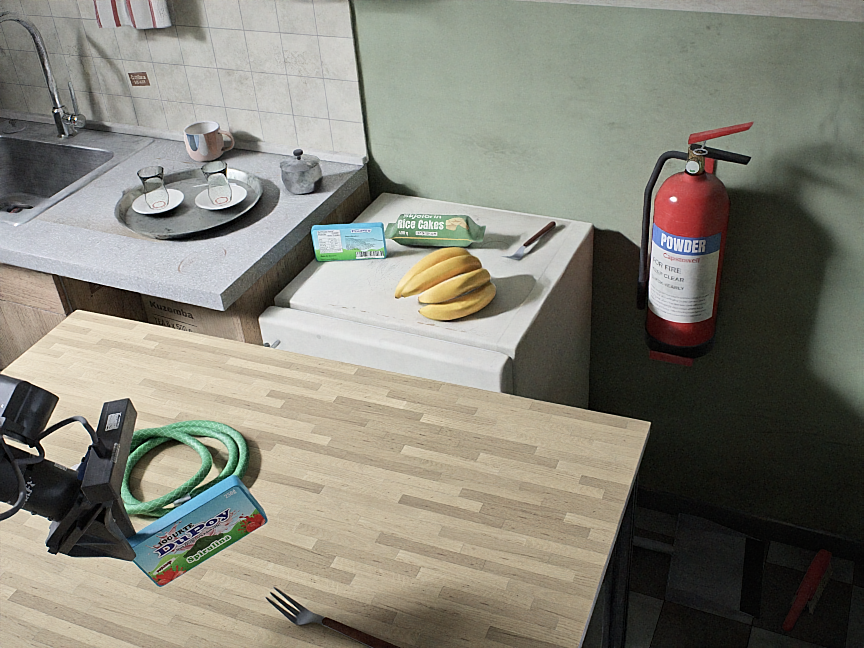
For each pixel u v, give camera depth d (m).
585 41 1.854
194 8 2.199
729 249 1.968
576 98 1.928
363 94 2.143
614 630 1.613
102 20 2.250
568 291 1.941
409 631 1.105
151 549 1.066
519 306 1.789
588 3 1.809
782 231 1.896
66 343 1.659
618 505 1.247
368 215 2.138
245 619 1.136
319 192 2.118
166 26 2.182
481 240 1.949
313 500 1.295
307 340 1.808
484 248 1.978
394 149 2.190
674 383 2.218
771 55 1.718
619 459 1.318
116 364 1.595
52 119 2.582
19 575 1.218
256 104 2.278
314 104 2.205
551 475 1.302
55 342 1.664
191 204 2.109
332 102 2.180
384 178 2.249
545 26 1.871
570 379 2.099
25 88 2.590
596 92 1.903
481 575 1.166
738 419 2.197
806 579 2.162
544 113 1.977
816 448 2.148
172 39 2.277
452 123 2.086
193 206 2.100
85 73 2.462
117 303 2.234
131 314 2.287
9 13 2.257
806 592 2.123
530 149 2.039
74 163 2.481
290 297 1.874
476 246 1.988
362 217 2.132
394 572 1.180
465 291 1.751
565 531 1.216
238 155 2.322
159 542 1.066
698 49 1.768
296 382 1.518
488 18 1.913
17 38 2.498
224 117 2.343
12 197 2.619
